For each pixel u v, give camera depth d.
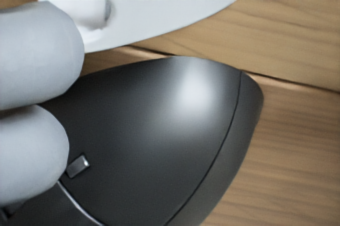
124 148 0.311
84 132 0.316
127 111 0.311
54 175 0.111
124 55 0.316
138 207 0.319
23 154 0.107
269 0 0.292
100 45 0.267
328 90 0.343
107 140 0.312
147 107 0.310
